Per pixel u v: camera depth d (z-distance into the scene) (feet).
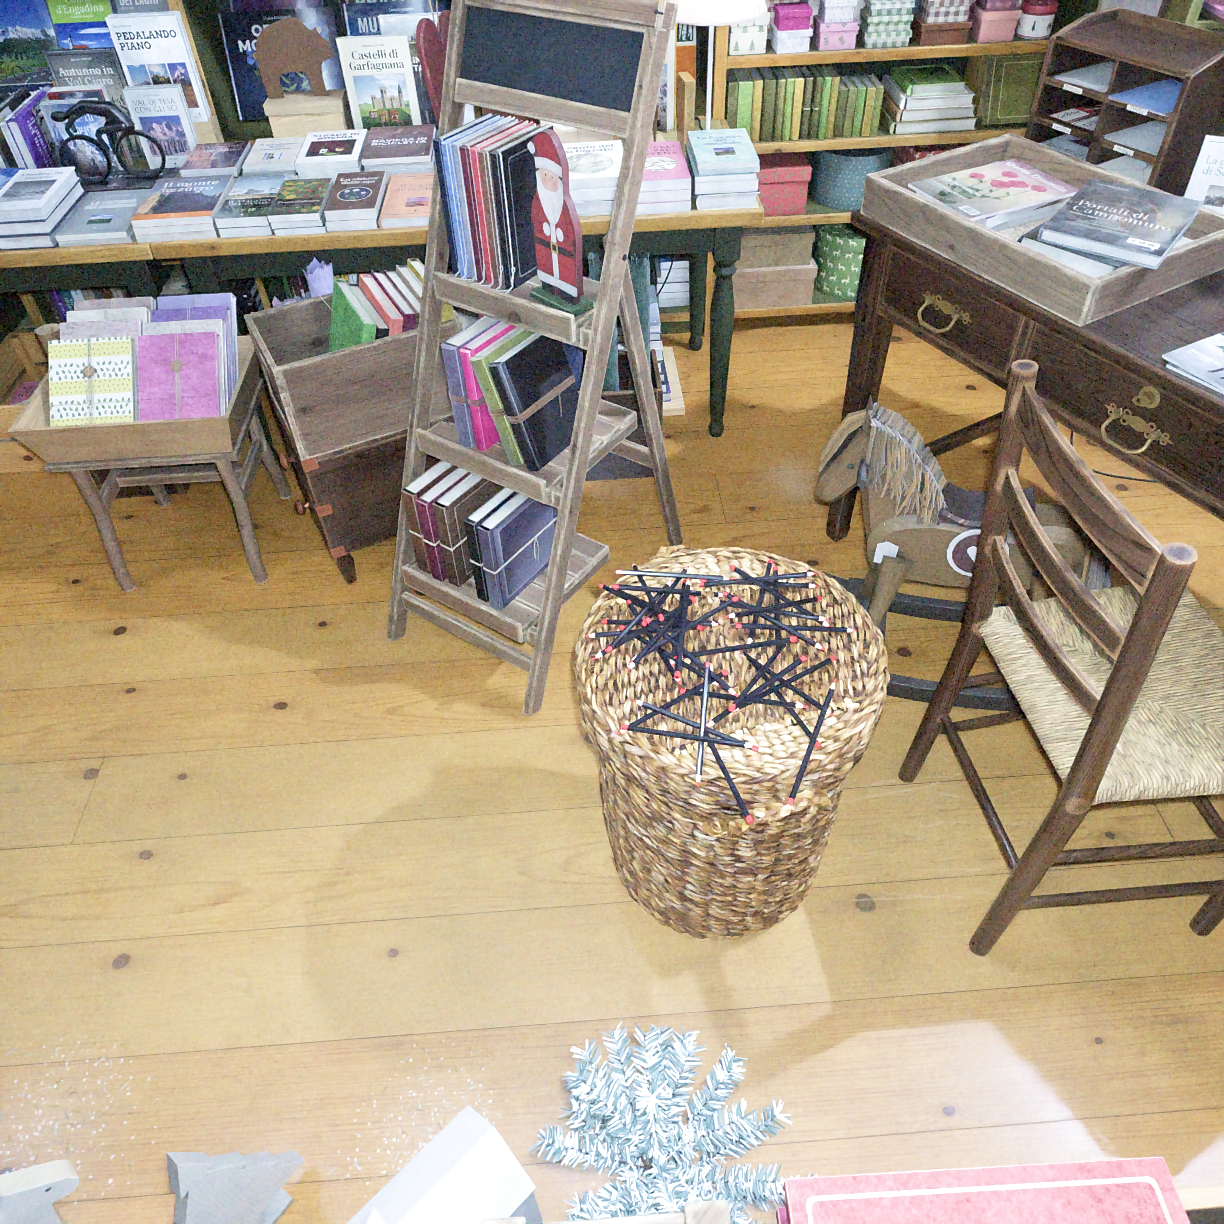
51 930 5.391
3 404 8.696
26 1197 3.736
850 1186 2.185
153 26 7.251
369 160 7.341
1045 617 4.873
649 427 6.299
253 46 8.264
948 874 5.476
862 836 5.665
